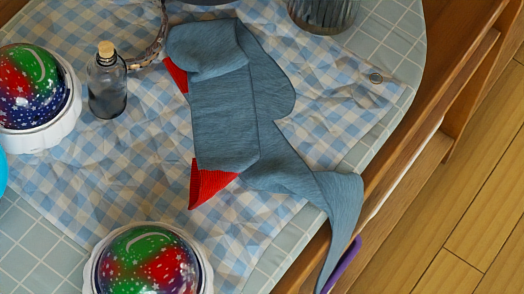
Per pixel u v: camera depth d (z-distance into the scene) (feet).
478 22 4.001
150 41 3.836
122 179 3.542
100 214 3.474
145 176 3.547
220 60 3.705
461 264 6.138
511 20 5.287
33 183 3.536
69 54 3.810
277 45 3.820
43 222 3.464
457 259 6.155
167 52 3.778
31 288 3.342
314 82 3.735
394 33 3.846
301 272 3.471
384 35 3.842
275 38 3.836
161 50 3.809
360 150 3.589
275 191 3.495
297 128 3.636
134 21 3.884
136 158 3.583
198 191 3.504
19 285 3.348
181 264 3.093
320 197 3.472
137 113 3.676
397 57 3.790
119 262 3.093
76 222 3.459
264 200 3.492
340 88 3.719
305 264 3.486
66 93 3.535
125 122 3.658
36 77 3.427
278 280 3.393
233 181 3.532
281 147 3.587
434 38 3.963
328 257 3.631
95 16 3.897
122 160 3.580
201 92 3.696
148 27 3.869
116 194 3.512
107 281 3.112
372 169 3.670
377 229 5.951
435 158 6.187
